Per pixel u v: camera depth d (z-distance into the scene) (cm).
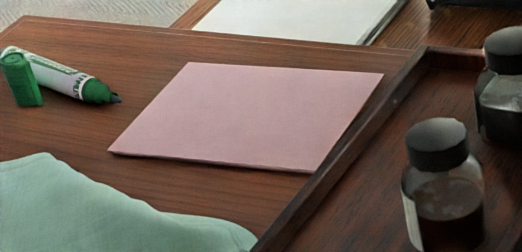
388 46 101.5
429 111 75.7
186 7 284.2
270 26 105.1
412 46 100.7
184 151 77.8
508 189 67.8
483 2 103.4
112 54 91.6
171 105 82.8
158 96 84.1
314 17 104.9
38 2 302.3
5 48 91.4
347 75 81.6
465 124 73.8
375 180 70.9
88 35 95.0
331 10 105.3
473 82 77.4
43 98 88.1
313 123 77.6
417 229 63.2
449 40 100.3
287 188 73.2
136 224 70.1
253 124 78.8
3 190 78.8
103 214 71.7
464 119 74.2
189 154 77.4
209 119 80.4
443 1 104.4
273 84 82.5
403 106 76.7
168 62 88.9
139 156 79.2
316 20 104.4
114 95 84.2
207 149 77.5
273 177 74.4
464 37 100.3
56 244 72.2
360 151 73.3
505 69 68.5
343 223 68.1
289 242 67.7
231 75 84.6
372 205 69.0
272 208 71.8
